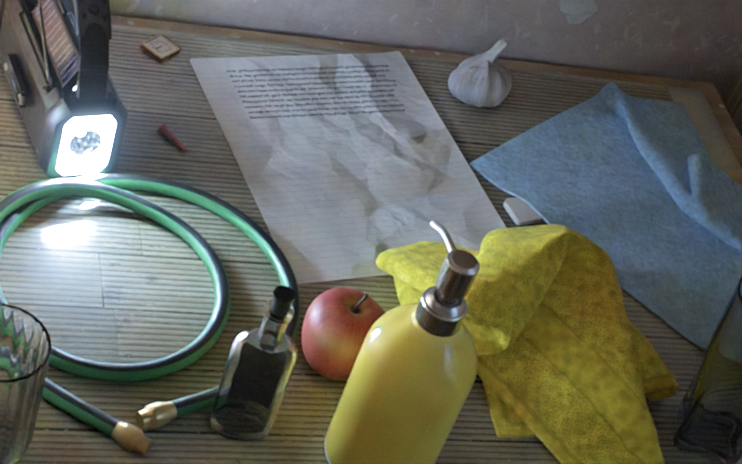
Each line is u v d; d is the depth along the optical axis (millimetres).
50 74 1200
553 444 1167
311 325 1130
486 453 1152
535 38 1551
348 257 1264
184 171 1285
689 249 1394
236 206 1272
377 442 1056
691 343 1305
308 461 1100
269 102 1382
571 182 1411
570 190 1397
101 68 1183
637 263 1359
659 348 1289
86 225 1208
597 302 1234
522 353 1207
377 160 1365
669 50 1595
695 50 1602
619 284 1332
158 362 1111
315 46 1465
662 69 1612
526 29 1540
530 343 1210
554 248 1232
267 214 1274
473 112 1457
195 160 1299
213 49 1416
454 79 1441
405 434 1045
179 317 1165
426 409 1028
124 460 1056
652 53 1594
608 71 1574
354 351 1121
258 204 1280
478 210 1353
